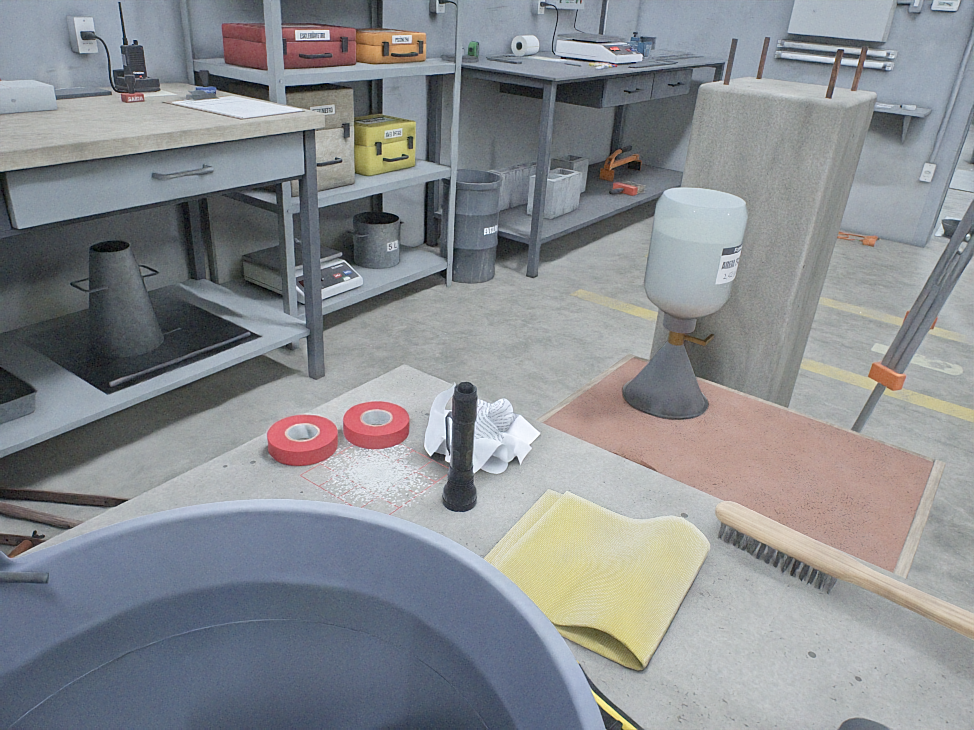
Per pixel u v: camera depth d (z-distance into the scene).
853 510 1.280
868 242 4.262
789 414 1.562
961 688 0.620
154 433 2.147
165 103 2.108
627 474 0.863
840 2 4.038
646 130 5.059
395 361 2.637
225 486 0.797
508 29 3.809
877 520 1.258
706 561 0.739
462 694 0.389
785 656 0.638
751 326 1.687
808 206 1.529
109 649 0.392
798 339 1.804
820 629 0.668
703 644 0.644
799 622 0.674
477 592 0.379
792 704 0.595
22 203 1.582
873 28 3.988
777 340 1.662
